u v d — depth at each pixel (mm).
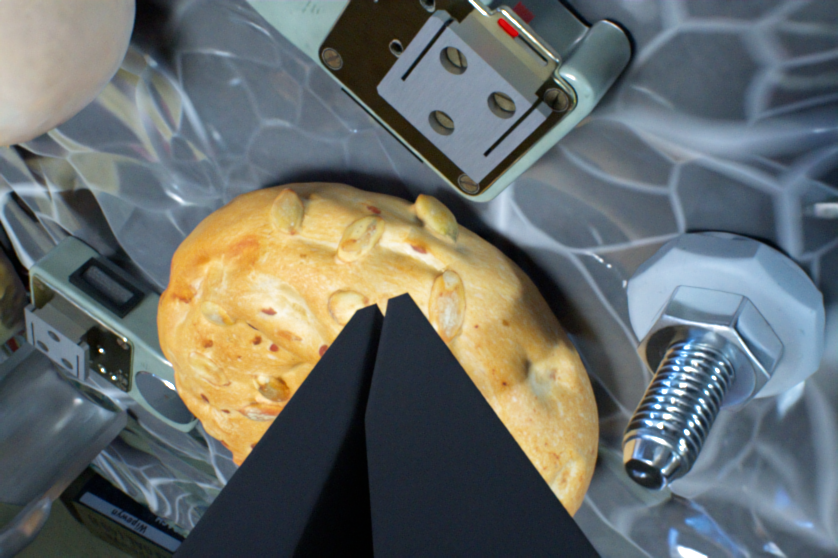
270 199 167
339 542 50
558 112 125
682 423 129
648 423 130
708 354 137
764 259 136
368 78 138
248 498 52
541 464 161
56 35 153
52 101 158
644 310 150
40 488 291
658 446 127
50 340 249
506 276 159
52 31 153
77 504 1478
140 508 1458
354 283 156
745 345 135
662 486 128
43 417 308
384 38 132
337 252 157
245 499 52
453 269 157
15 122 156
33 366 305
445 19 120
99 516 1459
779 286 135
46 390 310
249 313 168
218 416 203
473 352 155
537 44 120
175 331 187
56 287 239
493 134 127
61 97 160
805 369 141
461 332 155
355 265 156
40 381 309
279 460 54
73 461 293
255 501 51
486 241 165
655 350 144
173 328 187
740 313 136
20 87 152
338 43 137
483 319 155
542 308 162
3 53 148
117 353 244
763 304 137
